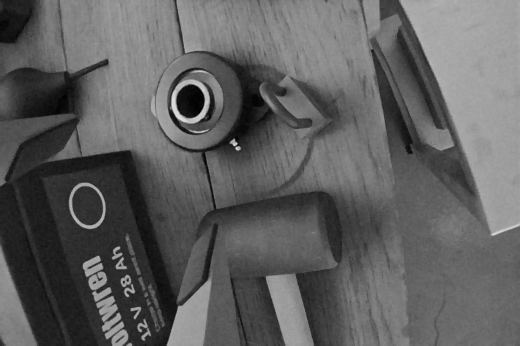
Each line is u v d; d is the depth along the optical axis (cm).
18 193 20.4
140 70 30.8
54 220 22.7
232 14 26.9
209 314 7.9
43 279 20.8
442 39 26.9
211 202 30.4
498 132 26.6
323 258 21.9
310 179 26.9
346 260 27.0
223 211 25.9
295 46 25.6
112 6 30.8
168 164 31.3
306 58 25.5
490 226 28.0
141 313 28.5
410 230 110.0
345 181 26.0
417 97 83.0
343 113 25.3
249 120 26.6
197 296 9.2
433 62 27.6
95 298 24.4
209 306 8.2
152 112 29.6
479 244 102.6
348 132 25.4
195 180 30.6
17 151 7.9
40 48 35.2
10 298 19.1
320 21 24.6
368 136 24.9
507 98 25.8
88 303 23.7
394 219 25.2
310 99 22.1
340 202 26.4
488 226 28.1
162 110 27.1
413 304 113.3
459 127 27.7
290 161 27.3
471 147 27.6
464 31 26.2
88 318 23.3
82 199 25.5
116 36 31.2
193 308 8.8
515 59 25.0
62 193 23.8
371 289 26.7
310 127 21.8
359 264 26.7
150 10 29.4
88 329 23.0
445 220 105.5
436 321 111.3
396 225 25.2
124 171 30.8
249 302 30.7
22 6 33.5
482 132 27.1
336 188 26.4
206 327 7.4
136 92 31.3
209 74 25.7
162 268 32.7
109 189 28.5
